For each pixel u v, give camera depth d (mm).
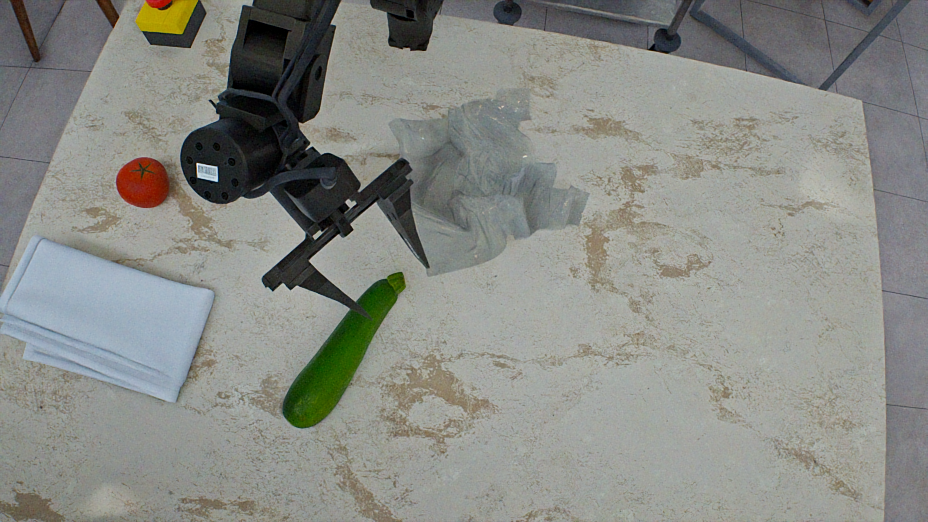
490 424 642
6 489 589
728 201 741
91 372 613
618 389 659
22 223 1514
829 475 634
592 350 673
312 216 438
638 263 709
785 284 708
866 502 624
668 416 652
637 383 662
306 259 501
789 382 668
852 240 732
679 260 712
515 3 1598
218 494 605
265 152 454
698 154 762
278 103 441
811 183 757
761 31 1829
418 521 606
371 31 804
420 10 698
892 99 1775
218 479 610
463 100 772
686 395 660
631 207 732
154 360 611
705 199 741
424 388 652
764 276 710
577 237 716
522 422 644
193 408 633
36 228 692
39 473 598
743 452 641
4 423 613
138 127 744
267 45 448
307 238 524
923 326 1522
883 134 1725
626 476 629
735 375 669
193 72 774
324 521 602
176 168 726
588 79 792
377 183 544
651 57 809
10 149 1588
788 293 704
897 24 1893
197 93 763
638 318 687
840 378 672
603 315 686
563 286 696
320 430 632
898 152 1707
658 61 808
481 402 649
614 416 650
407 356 662
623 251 713
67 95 1653
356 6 818
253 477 613
